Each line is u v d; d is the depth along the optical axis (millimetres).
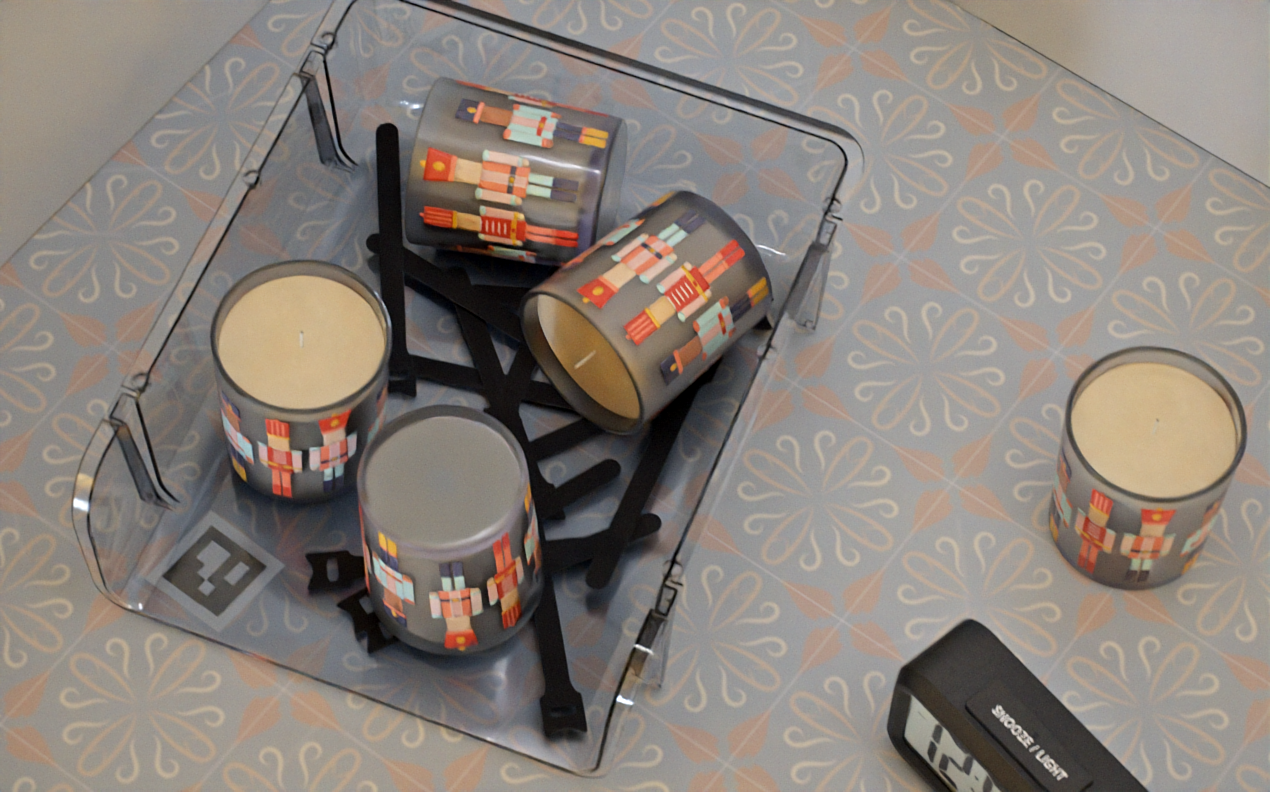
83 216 1729
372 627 1603
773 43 1795
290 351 1583
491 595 1557
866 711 1596
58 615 1613
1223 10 1674
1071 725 1510
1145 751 1588
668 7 1806
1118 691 1604
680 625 1617
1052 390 1689
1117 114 1776
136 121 1750
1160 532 1575
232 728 1584
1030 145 1765
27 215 1706
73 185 1730
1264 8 1654
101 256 1717
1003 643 1530
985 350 1700
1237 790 1579
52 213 1727
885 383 1689
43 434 1663
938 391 1687
